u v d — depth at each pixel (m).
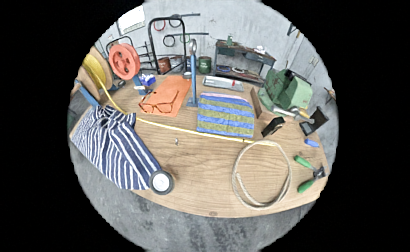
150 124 0.306
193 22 1.381
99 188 0.673
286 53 1.409
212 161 0.245
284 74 0.200
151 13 1.101
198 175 0.223
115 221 0.490
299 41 0.996
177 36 1.705
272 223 0.566
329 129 0.689
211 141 0.278
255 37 1.411
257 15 0.960
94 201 0.537
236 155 0.254
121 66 0.224
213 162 0.243
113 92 0.446
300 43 1.019
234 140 0.281
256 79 1.860
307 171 0.199
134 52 0.207
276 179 0.205
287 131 0.302
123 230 0.453
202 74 2.218
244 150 0.252
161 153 0.251
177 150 0.259
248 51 1.365
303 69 1.191
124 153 0.216
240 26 1.296
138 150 0.244
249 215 0.156
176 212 0.716
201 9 1.095
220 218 0.689
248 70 2.059
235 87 0.438
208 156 0.253
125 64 0.229
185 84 0.439
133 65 0.229
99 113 0.280
